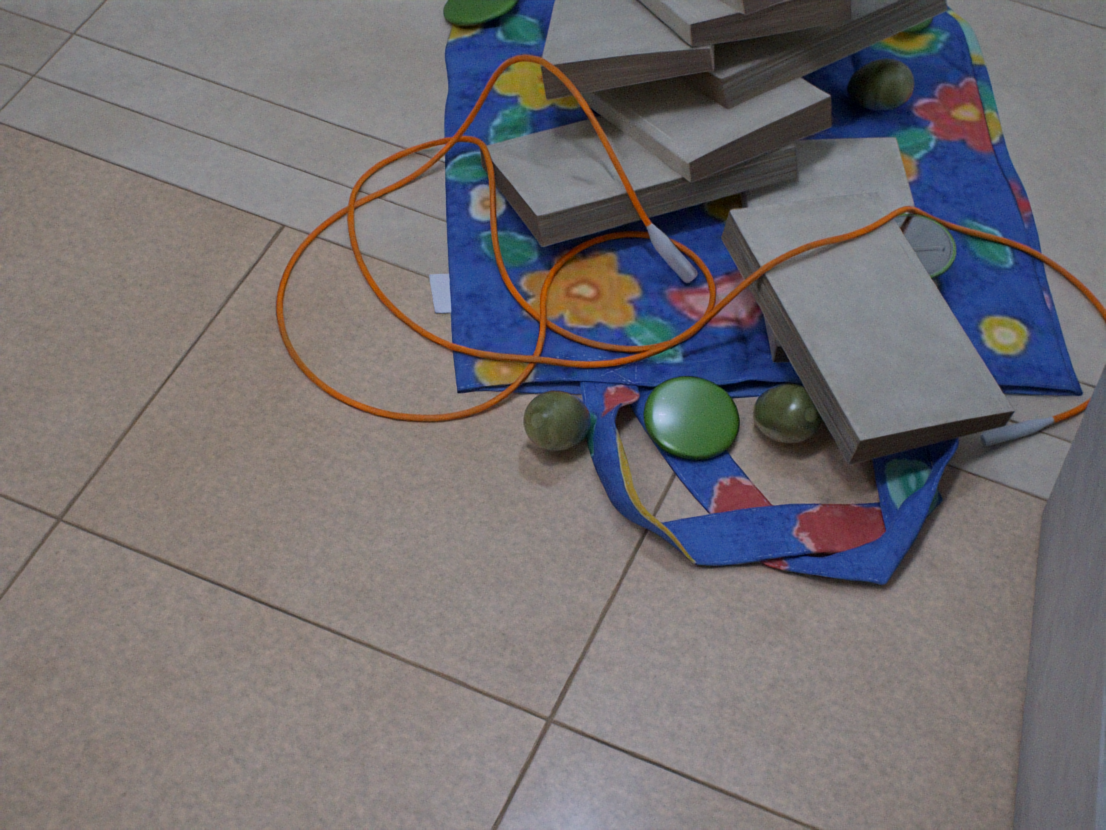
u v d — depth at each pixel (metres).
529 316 1.200
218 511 1.100
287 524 1.097
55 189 1.259
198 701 1.020
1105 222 1.295
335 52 1.362
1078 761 0.862
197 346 1.179
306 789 0.990
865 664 1.058
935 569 1.102
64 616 1.049
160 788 0.986
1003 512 1.131
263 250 1.235
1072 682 0.917
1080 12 1.439
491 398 1.166
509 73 1.343
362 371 1.174
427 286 1.222
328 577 1.075
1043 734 0.961
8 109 1.306
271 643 1.046
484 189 1.272
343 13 1.390
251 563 1.078
